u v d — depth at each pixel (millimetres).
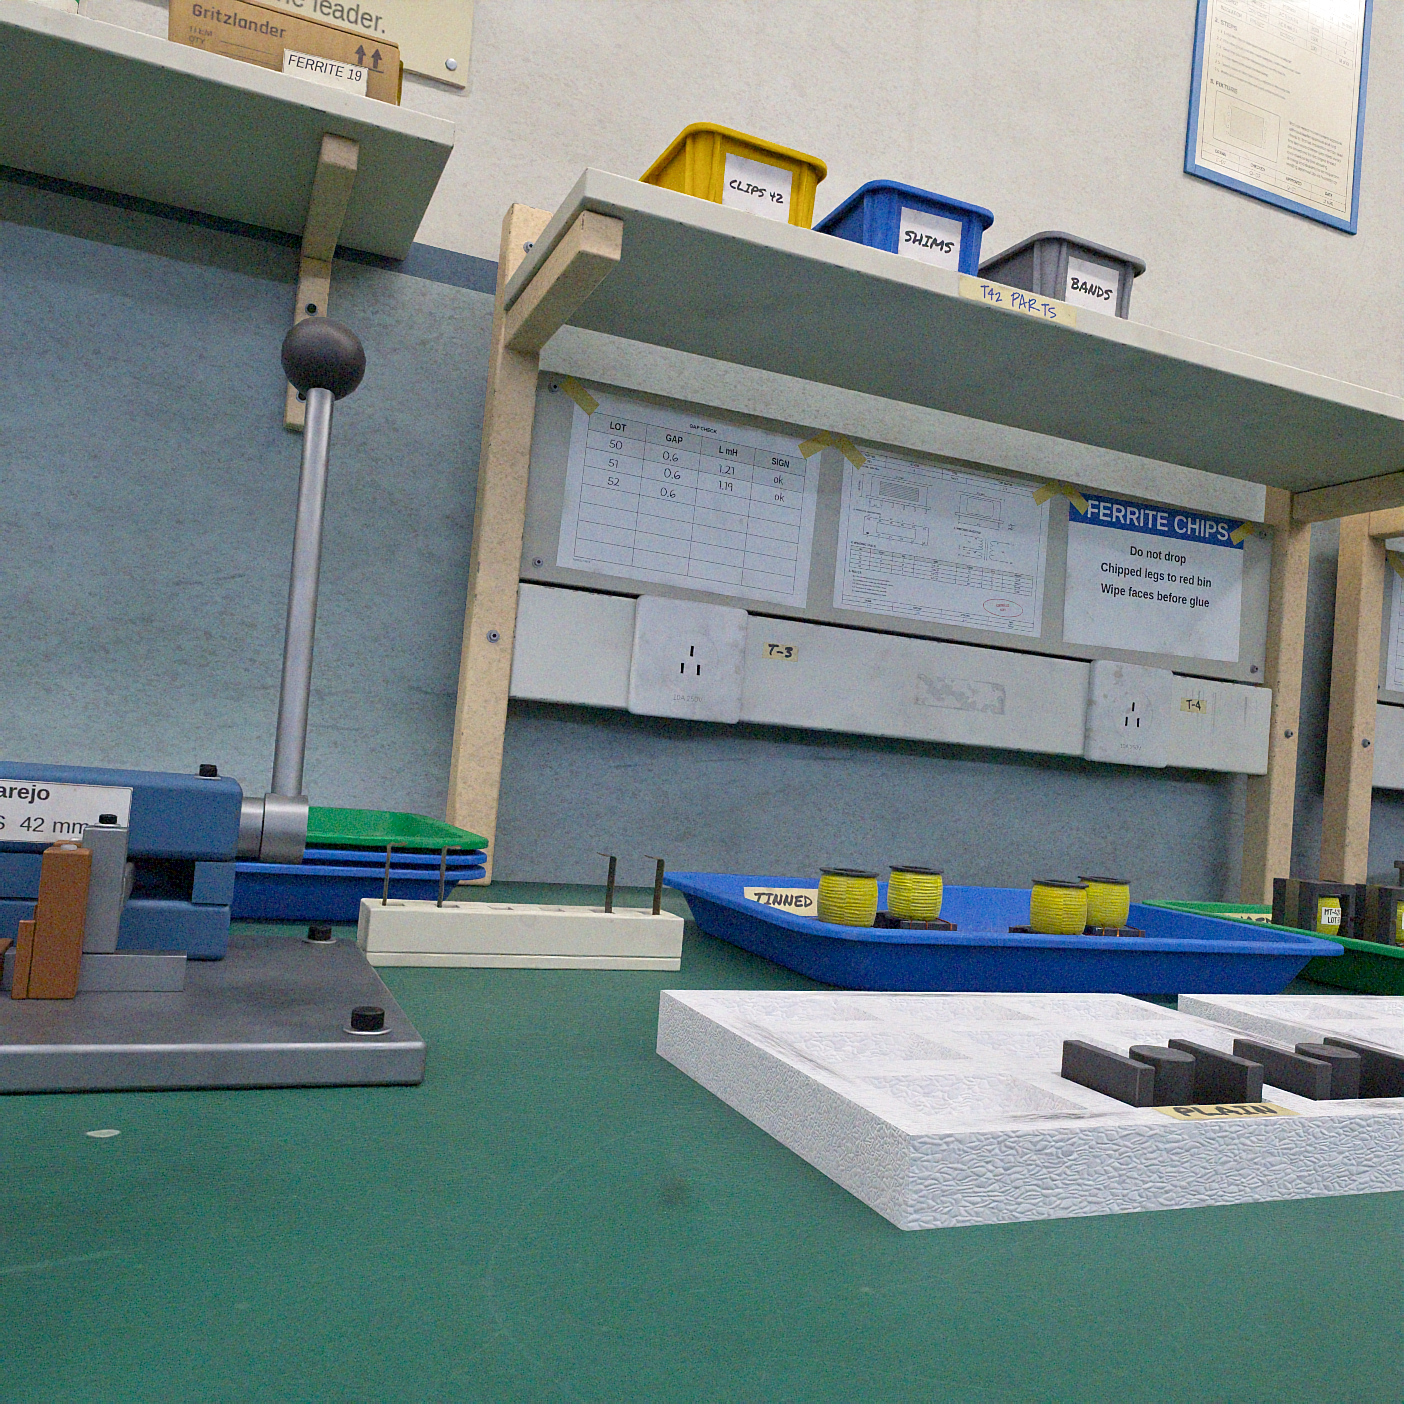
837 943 519
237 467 803
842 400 982
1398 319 1238
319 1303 195
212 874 410
